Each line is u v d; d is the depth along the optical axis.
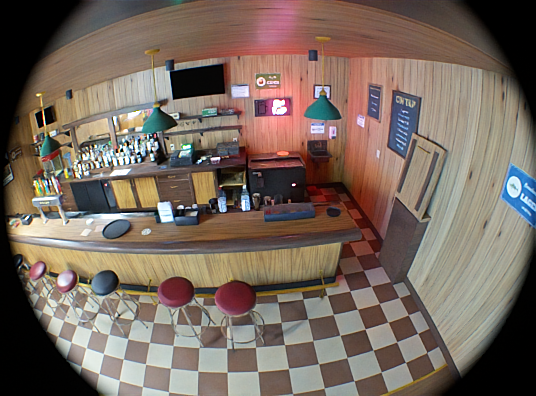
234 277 2.661
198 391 1.585
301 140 4.607
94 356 1.626
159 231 2.182
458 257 1.749
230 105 4.162
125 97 3.787
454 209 1.852
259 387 1.684
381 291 2.668
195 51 2.175
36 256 2.320
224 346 2.112
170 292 1.855
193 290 1.932
